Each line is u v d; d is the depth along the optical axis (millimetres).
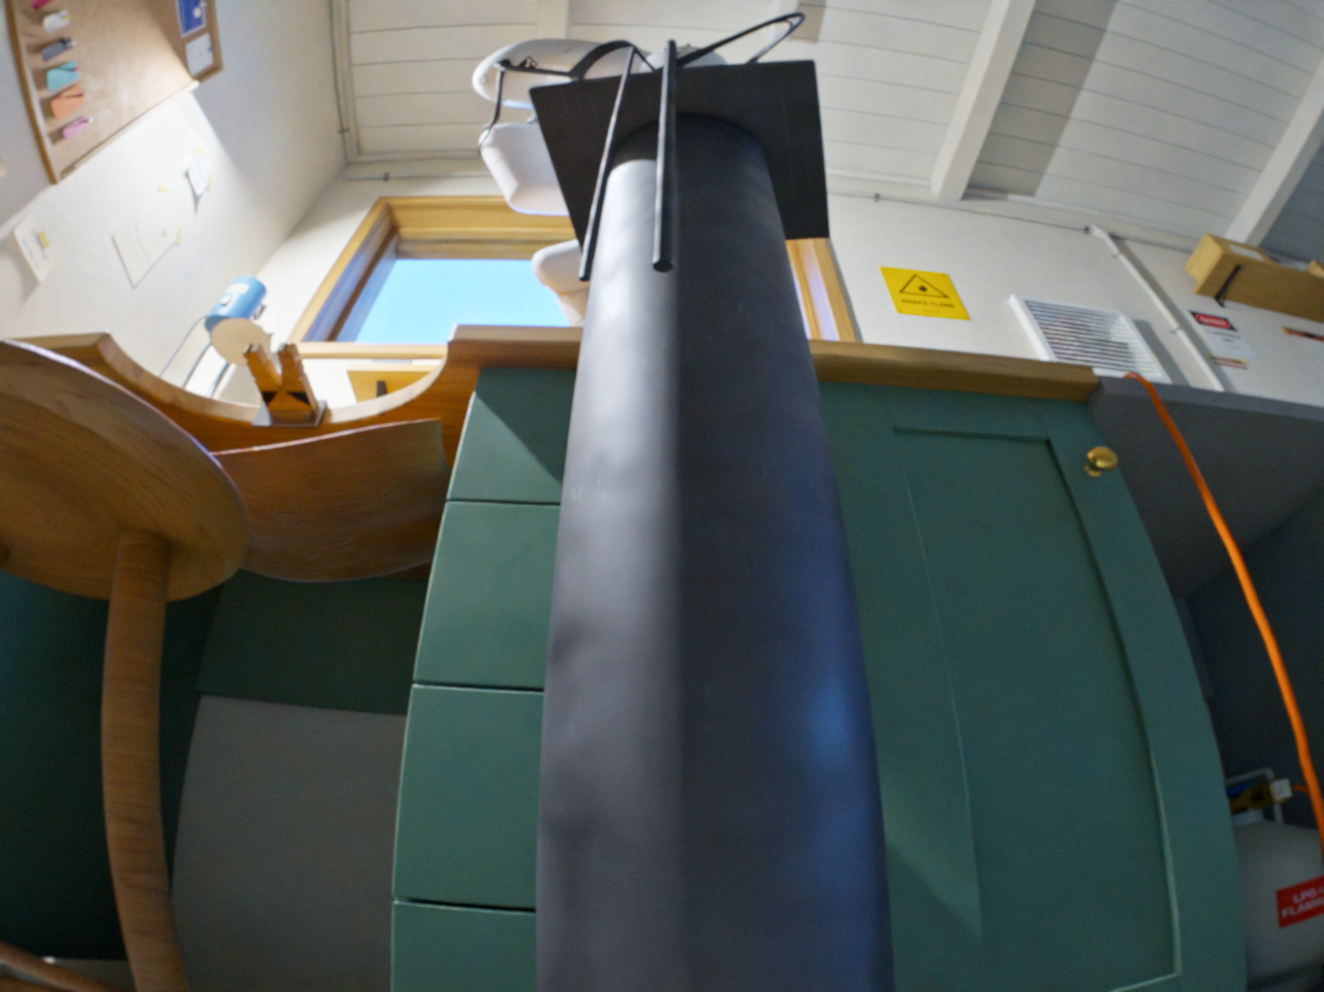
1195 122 2052
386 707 1059
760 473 324
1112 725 582
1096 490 750
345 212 1991
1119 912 465
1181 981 410
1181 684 603
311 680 1070
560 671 289
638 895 211
